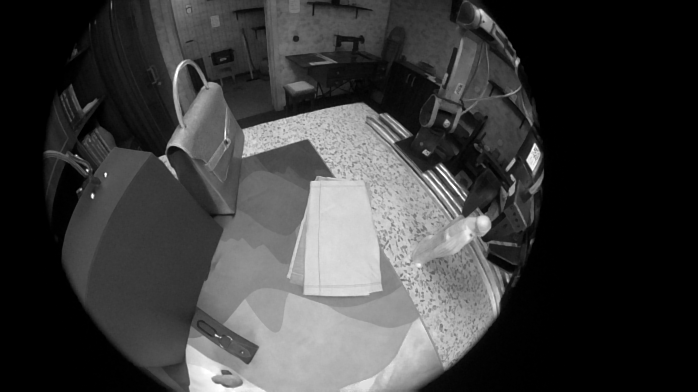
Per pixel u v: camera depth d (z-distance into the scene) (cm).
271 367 19.5
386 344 20.8
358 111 67.7
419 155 44.0
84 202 12.0
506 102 85.4
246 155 52.3
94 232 10.0
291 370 19.1
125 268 12.5
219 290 28.8
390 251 33.2
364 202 39.2
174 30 114.0
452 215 35.0
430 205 39.7
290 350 21.9
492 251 13.7
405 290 27.4
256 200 42.3
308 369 19.2
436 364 13.2
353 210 38.2
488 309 16.6
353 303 27.2
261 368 19.2
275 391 15.7
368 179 45.9
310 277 29.6
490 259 14.2
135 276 13.7
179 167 28.3
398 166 48.7
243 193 43.6
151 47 95.5
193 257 26.1
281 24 153.6
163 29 107.6
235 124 50.1
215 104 37.8
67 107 30.6
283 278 30.9
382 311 25.4
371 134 58.2
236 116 229.8
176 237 21.8
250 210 40.6
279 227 37.9
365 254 31.8
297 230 37.4
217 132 37.2
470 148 125.2
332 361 20.0
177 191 22.0
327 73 161.0
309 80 219.1
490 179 14.9
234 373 17.9
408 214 38.6
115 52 49.9
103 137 63.4
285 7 140.7
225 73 313.7
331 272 29.9
